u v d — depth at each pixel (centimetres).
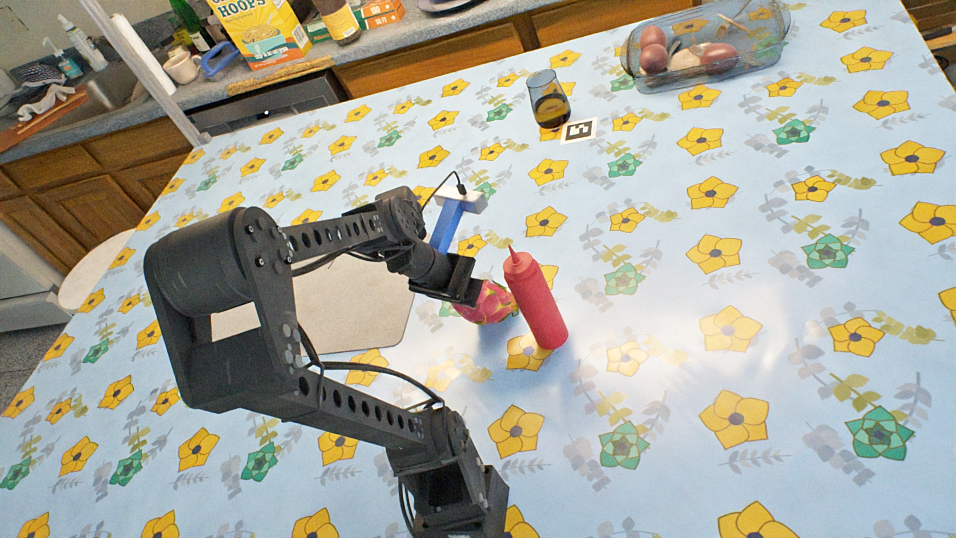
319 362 55.5
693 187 115.6
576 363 99.0
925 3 190.8
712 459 81.6
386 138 168.3
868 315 87.1
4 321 328.0
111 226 276.2
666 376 91.9
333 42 202.6
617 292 105.5
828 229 99.0
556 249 117.5
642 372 93.8
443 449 76.5
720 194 112.0
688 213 111.7
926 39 178.6
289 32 197.8
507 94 161.3
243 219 46.7
